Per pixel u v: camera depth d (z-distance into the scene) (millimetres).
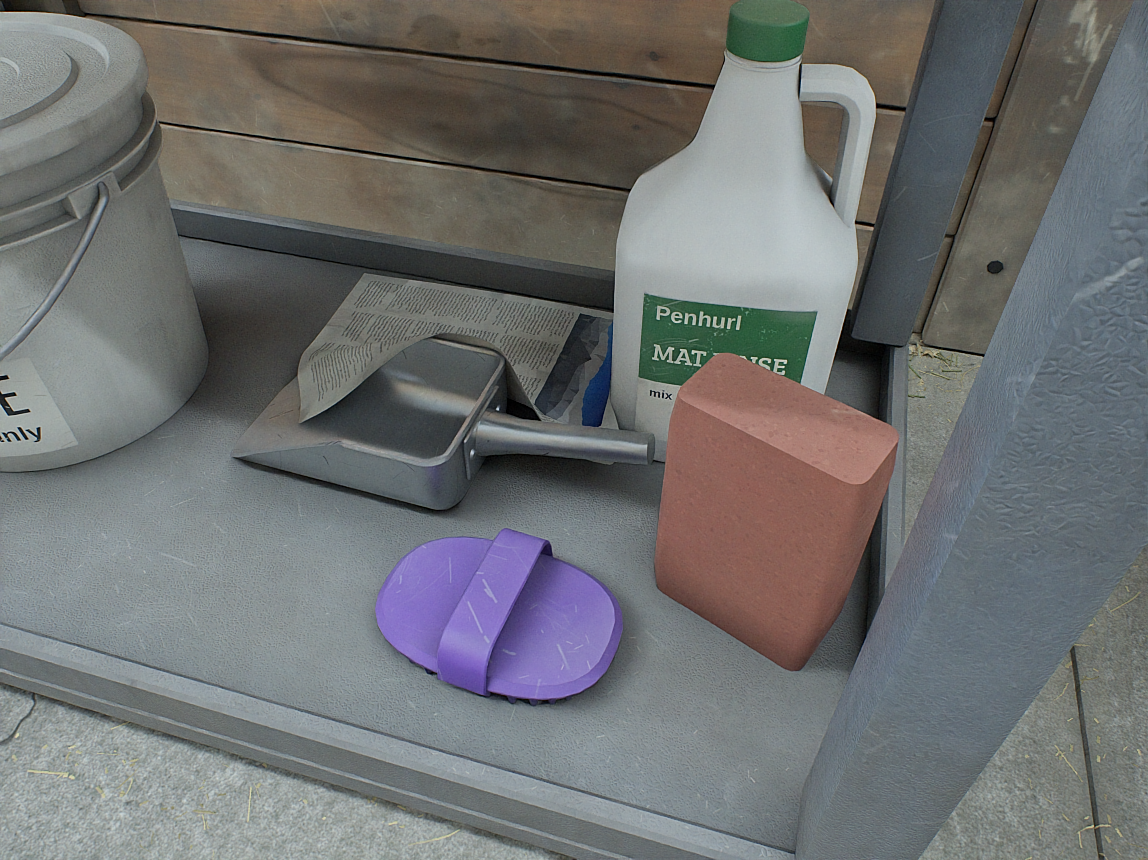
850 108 493
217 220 832
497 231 1127
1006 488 215
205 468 634
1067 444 202
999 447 210
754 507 453
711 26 884
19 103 522
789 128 497
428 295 788
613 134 992
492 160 1059
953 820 639
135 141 560
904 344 673
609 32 917
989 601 244
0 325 541
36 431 603
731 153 506
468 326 755
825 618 477
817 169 550
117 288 581
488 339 742
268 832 632
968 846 626
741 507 460
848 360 723
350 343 737
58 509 605
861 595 554
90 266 557
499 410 616
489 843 627
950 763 303
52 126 496
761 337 541
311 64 1041
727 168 511
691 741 484
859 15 839
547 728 489
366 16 981
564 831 437
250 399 688
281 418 668
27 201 504
